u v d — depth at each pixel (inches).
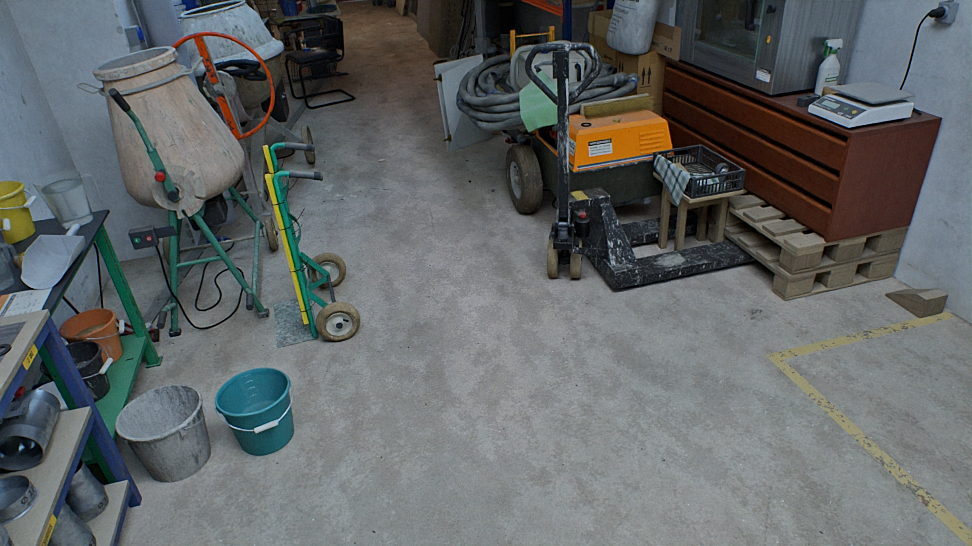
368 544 80.14
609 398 99.84
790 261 115.40
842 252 116.40
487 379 105.61
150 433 94.29
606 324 116.50
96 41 128.05
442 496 85.76
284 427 93.98
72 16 125.01
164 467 88.83
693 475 86.01
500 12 309.19
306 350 115.73
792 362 104.25
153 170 111.89
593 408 98.18
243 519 84.68
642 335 113.01
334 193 176.95
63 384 80.70
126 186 116.50
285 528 83.02
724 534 78.05
